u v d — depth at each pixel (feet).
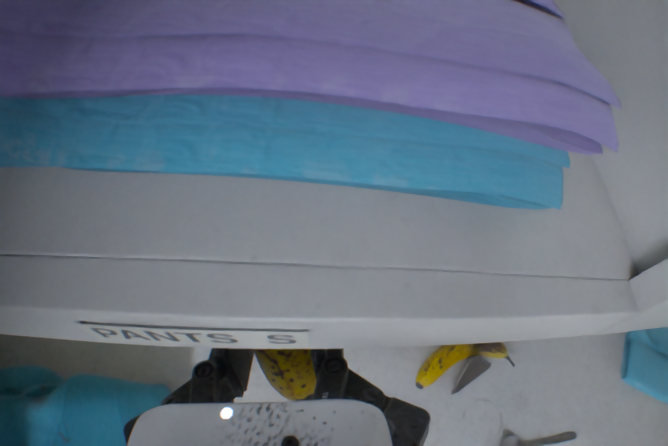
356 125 0.363
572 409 2.005
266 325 0.296
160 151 0.260
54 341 0.852
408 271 0.370
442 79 0.299
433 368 1.632
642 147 0.548
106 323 0.221
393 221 0.389
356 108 0.369
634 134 0.562
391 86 0.279
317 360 0.461
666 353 2.523
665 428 2.295
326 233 0.345
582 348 2.248
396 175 0.381
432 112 0.319
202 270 0.268
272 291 0.295
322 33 0.246
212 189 0.301
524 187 0.433
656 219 0.527
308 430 0.316
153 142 0.254
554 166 0.475
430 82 0.294
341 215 0.362
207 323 0.266
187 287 0.255
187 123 0.269
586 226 0.550
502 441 1.671
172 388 1.122
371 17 0.279
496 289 0.412
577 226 0.538
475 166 0.413
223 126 0.295
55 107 0.172
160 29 0.171
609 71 0.605
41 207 0.185
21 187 0.172
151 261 0.244
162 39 0.178
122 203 0.243
